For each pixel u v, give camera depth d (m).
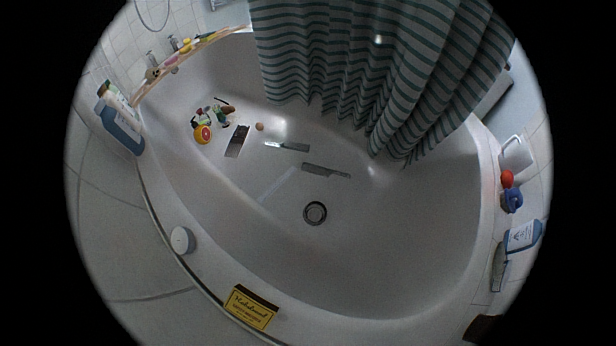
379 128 0.413
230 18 0.724
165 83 0.588
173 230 0.135
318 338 0.098
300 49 0.390
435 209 0.301
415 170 0.470
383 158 0.611
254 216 0.462
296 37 0.358
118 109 0.134
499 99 0.252
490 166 0.194
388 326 0.099
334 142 0.713
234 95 0.878
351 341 0.093
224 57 0.692
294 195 0.605
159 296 0.055
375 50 0.259
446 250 0.190
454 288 0.107
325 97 0.490
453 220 0.220
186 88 0.747
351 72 0.353
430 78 0.233
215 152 0.690
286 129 0.745
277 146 0.700
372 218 0.539
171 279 0.090
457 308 0.080
